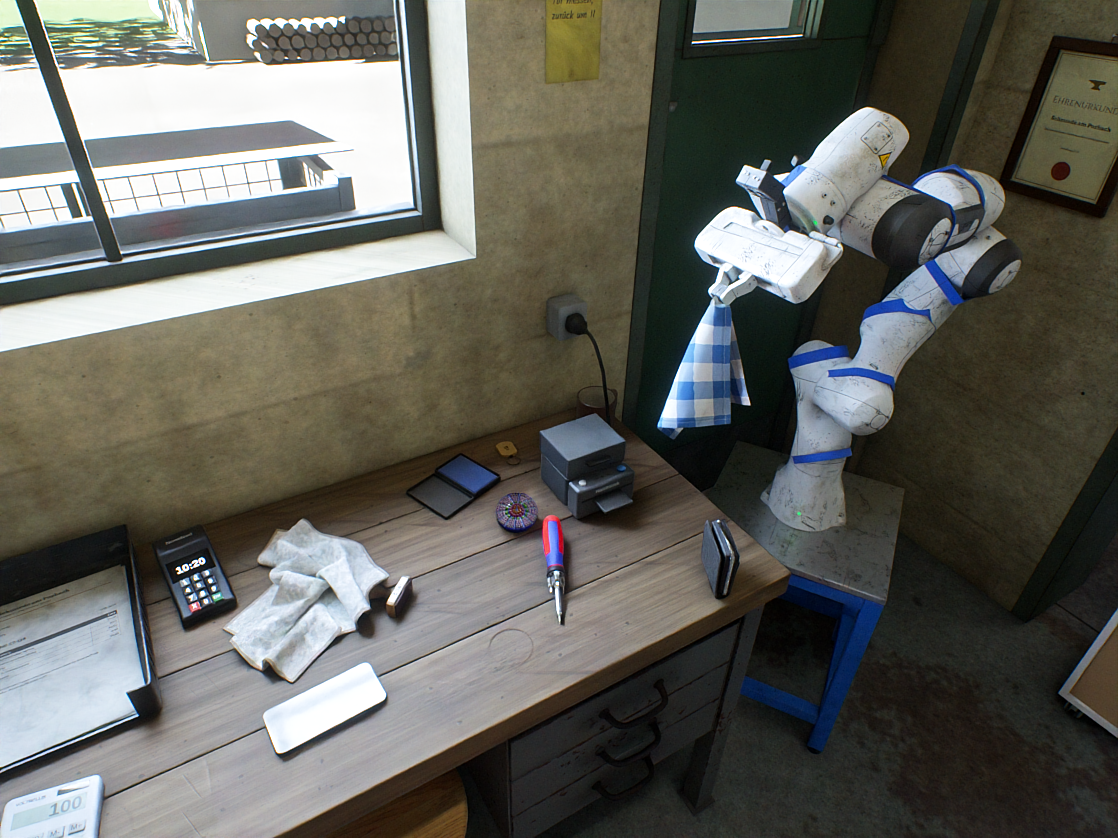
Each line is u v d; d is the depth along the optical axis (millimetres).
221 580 1124
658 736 1238
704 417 1008
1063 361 1801
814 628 2054
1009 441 1979
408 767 914
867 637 1484
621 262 1462
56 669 1010
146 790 882
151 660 1006
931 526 2277
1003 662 1974
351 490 1348
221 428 1197
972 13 1664
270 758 919
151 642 1050
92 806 848
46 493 1104
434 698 995
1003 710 1852
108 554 1177
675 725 1330
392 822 1159
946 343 2060
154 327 1062
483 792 1293
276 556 1150
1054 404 1848
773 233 924
